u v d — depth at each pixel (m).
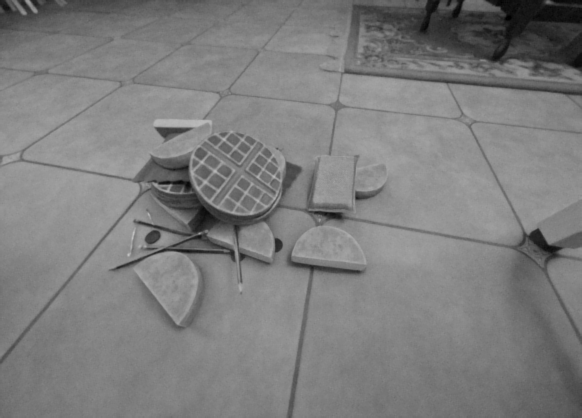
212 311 0.308
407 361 0.273
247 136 0.385
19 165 0.493
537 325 0.299
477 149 0.535
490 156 0.519
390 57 0.861
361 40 0.992
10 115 0.623
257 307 0.311
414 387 0.258
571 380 0.262
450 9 1.444
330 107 0.656
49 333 0.291
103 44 1.000
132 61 0.873
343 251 0.331
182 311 0.282
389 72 0.779
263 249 0.336
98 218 0.405
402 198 0.438
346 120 0.613
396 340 0.287
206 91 0.720
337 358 0.275
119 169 0.486
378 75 0.789
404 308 0.311
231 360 0.273
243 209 0.329
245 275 0.340
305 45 0.997
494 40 0.998
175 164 0.367
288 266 0.349
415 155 0.520
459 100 0.686
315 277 0.338
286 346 0.283
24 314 0.305
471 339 0.288
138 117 0.619
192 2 1.547
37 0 1.464
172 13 1.358
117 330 0.293
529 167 0.495
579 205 0.316
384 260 0.356
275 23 1.221
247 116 0.624
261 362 0.272
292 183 0.462
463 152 0.527
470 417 0.242
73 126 0.590
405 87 0.740
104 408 0.246
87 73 0.800
